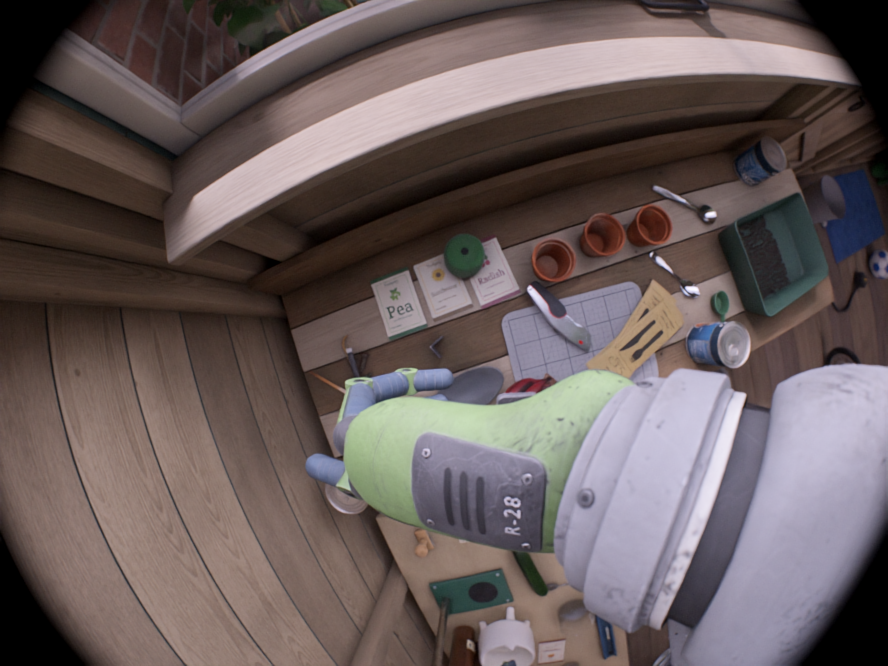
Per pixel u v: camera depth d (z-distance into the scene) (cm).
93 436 25.0
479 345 65.1
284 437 64.1
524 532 7.9
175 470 35.6
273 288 63.0
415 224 58.4
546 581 73.4
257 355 64.7
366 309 67.4
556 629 72.9
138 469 29.8
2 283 14.3
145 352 36.9
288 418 68.0
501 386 62.4
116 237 27.2
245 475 48.9
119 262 31.1
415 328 66.1
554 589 72.5
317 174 25.0
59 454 19.7
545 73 22.7
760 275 56.8
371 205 59.5
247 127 25.7
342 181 47.7
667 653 7.3
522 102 23.4
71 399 23.3
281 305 72.1
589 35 22.2
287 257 56.5
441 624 64.5
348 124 24.5
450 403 10.8
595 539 5.3
